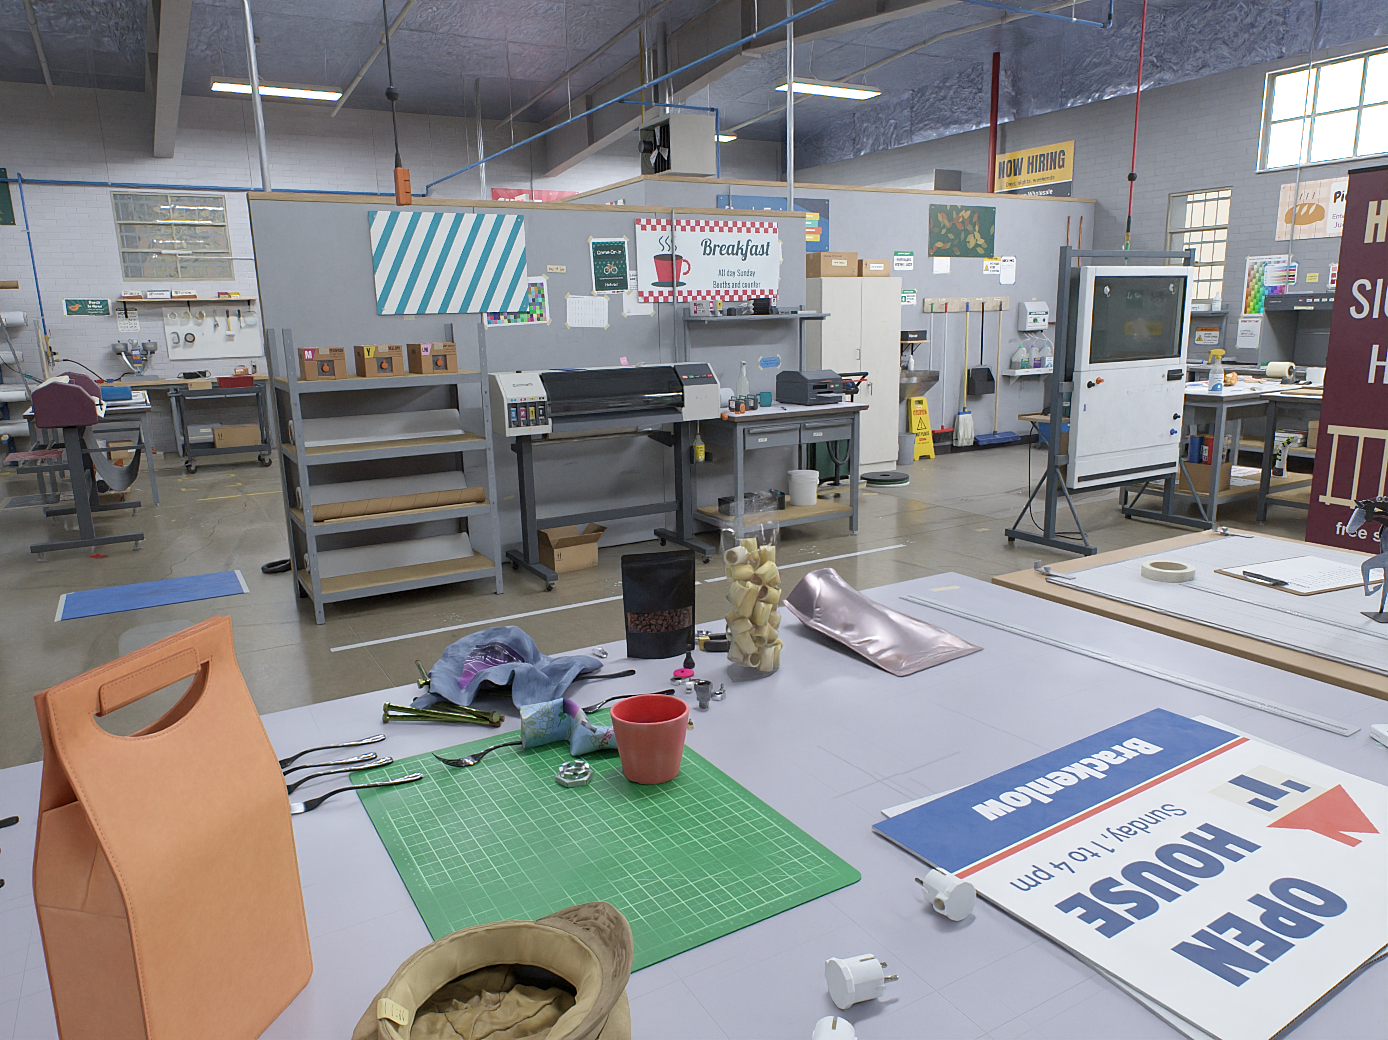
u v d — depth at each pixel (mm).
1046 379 10713
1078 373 5835
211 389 9986
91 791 716
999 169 11657
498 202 5654
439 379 5045
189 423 11864
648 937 992
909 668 1710
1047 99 10980
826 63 11383
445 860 1142
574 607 5148
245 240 11813
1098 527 6680
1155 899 1025
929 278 9602
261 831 863
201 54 9904
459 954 882
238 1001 840
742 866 1115
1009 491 8035
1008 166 11536
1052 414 5913
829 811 1237
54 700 697
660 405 5956
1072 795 1246
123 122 10981
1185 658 1734
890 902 1044
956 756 1379
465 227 5575
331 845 1185
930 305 9646
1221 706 1526
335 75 10815
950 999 896
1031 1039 845
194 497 8692
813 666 1739
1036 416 6194
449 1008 872
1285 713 1487
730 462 6804
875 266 8759
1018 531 6275
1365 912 995
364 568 5387
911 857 1129
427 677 1704
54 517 7645
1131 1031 852
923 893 1036
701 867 1115
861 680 1668
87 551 6705
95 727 733
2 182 10521
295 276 5183
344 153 12195
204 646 841
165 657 798
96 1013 752
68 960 747
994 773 1326
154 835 752
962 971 934
